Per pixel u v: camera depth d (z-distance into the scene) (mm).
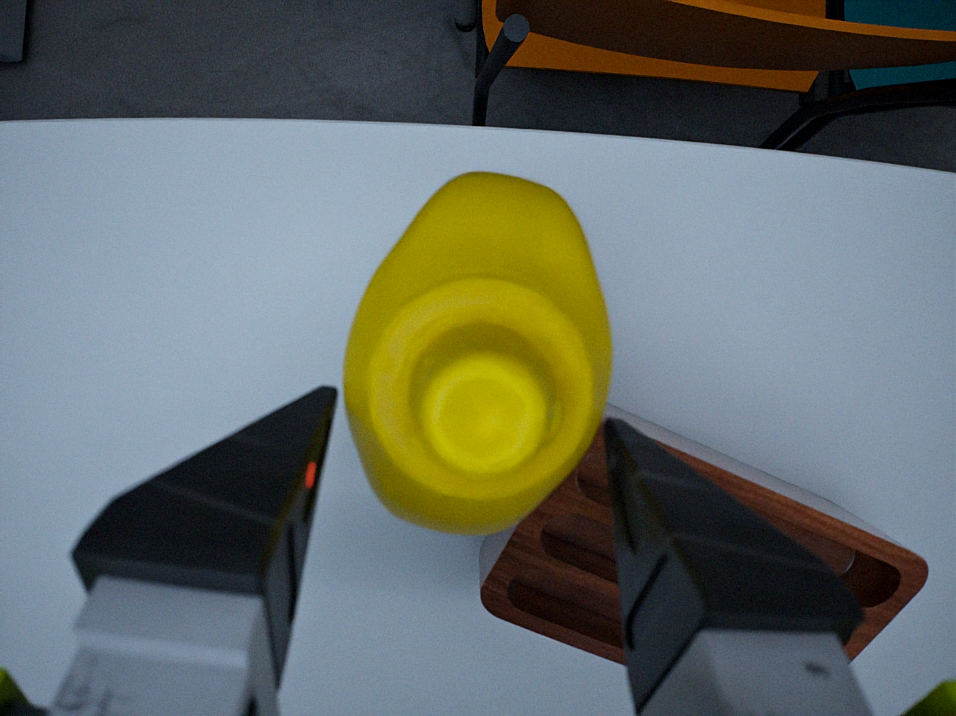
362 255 269
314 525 284
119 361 274
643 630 103
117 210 265
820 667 79
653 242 269
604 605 278
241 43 1105
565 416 104
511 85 1119
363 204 266
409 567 286
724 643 81
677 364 276
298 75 1113
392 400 103
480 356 83
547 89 1120
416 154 264
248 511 86
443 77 1116
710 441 280
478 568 287
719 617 81
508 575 243
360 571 287
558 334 102
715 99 1124
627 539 114
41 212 265
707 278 271
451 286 101
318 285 270
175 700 68
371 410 103
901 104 605
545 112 1126
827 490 284
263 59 1109
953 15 694
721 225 268
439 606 289
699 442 280
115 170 263
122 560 73
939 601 292
